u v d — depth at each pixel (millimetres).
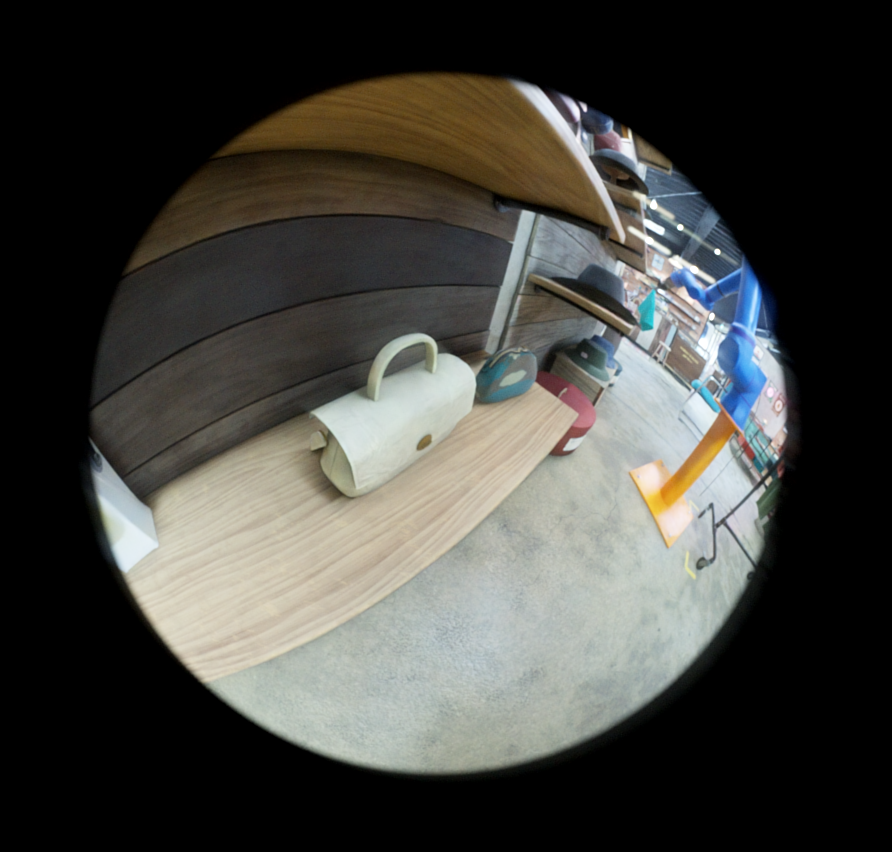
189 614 121
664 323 3008
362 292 388
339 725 203
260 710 151
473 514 358
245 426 355
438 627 487
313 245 264
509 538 714
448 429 437
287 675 276
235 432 342
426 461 415
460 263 481
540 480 903
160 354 164
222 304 215
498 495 390
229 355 269
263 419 380
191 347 208
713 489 1056
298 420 422
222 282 196
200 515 235
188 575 161
